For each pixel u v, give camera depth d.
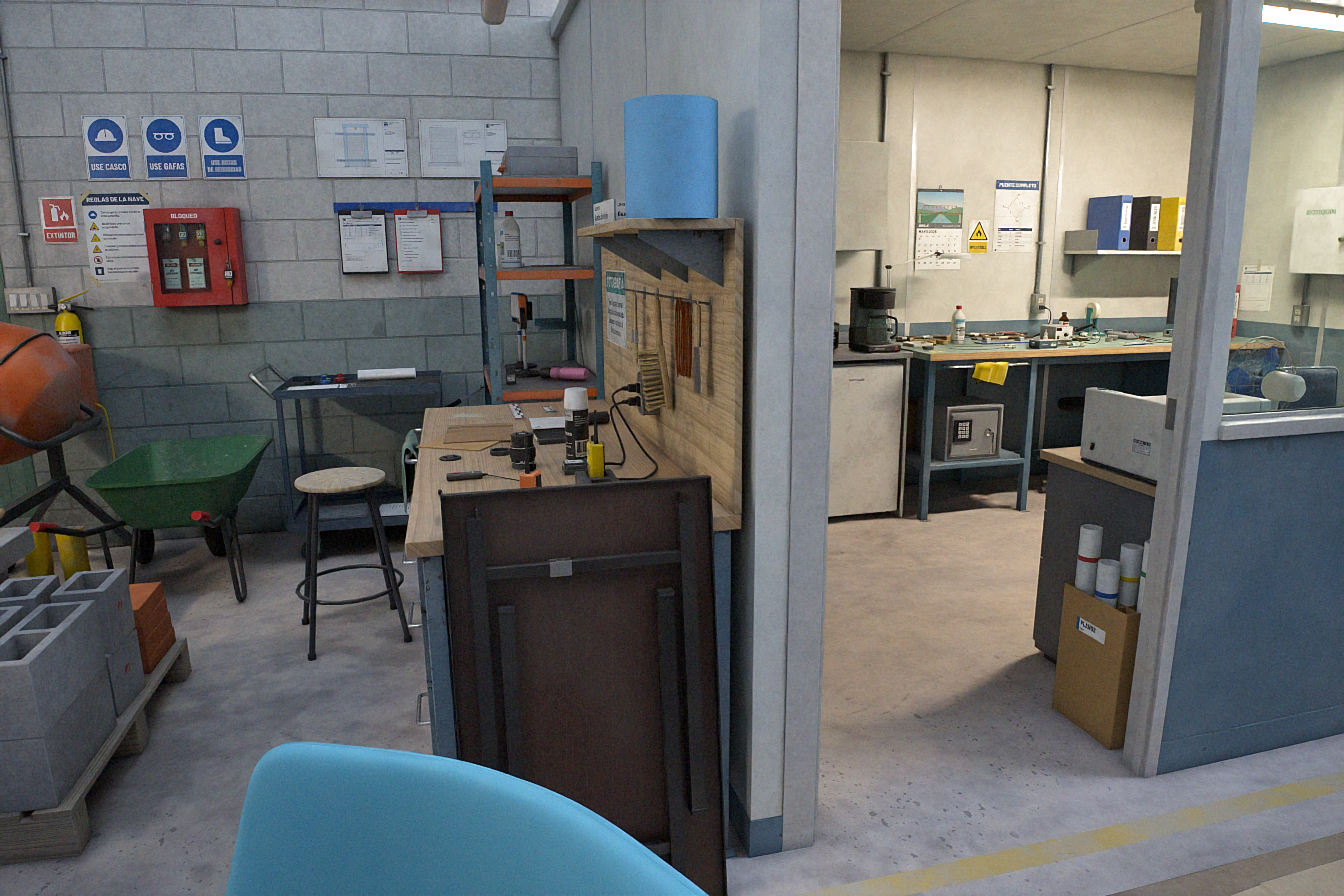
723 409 1.872
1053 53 4.665
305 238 4.235
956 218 4.981
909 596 3.562
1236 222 1.993
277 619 3.384
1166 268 5.424
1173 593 2.169
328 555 4.124
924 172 4.884
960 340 4.786
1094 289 5.321
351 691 2.814
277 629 3.291
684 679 1.805
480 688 1.684
